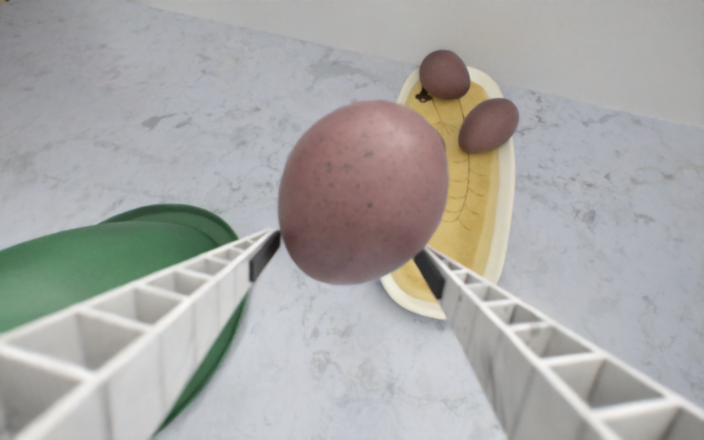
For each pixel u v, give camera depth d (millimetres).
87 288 191
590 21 347
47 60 513
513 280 288
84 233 223
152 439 228
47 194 357
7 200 354
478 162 352
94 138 407
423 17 416
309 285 290
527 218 324
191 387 242
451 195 328
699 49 328
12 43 545
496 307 65
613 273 289
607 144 378
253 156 382
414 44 453
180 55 511
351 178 73
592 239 309
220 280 62
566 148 377
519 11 366
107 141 403
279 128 409
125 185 362
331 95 444
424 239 86
